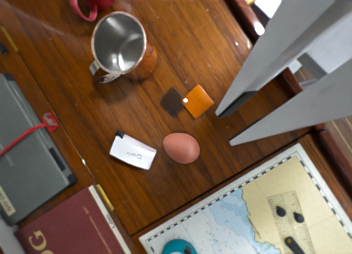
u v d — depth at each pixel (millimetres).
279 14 97
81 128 470
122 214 469
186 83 419
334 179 384
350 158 1088
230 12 393
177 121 429
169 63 422
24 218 510
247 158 409
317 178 389
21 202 478
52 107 484
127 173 458
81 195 458
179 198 441
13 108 462
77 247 471
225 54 401
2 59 493
